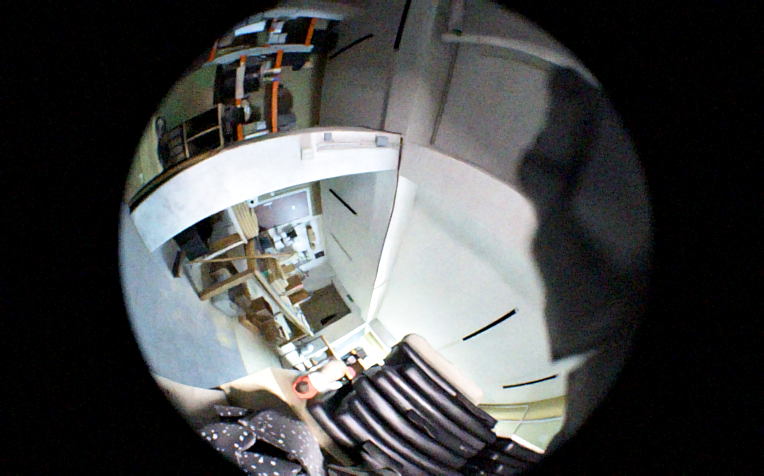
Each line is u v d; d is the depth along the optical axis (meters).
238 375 0.695
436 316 2.445
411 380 0.326
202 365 0.349
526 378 1.187
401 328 3.732
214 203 0.555
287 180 0.853
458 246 1.686
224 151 0.451
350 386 0.584
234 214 0.934
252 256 1.124
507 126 0.801
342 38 0.997
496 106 0.768
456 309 2.030
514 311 1.271
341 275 5.147
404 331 3.667
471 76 0.734
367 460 0.128
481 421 0.215
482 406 1.991
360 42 0.920
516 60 0.325
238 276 1.031
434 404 0.280
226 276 1.277
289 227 3.835
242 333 1.275
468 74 0.738
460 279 1.816
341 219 3.319
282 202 3.270
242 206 0.960
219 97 0.306
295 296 2.080
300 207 3.720
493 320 1.567
